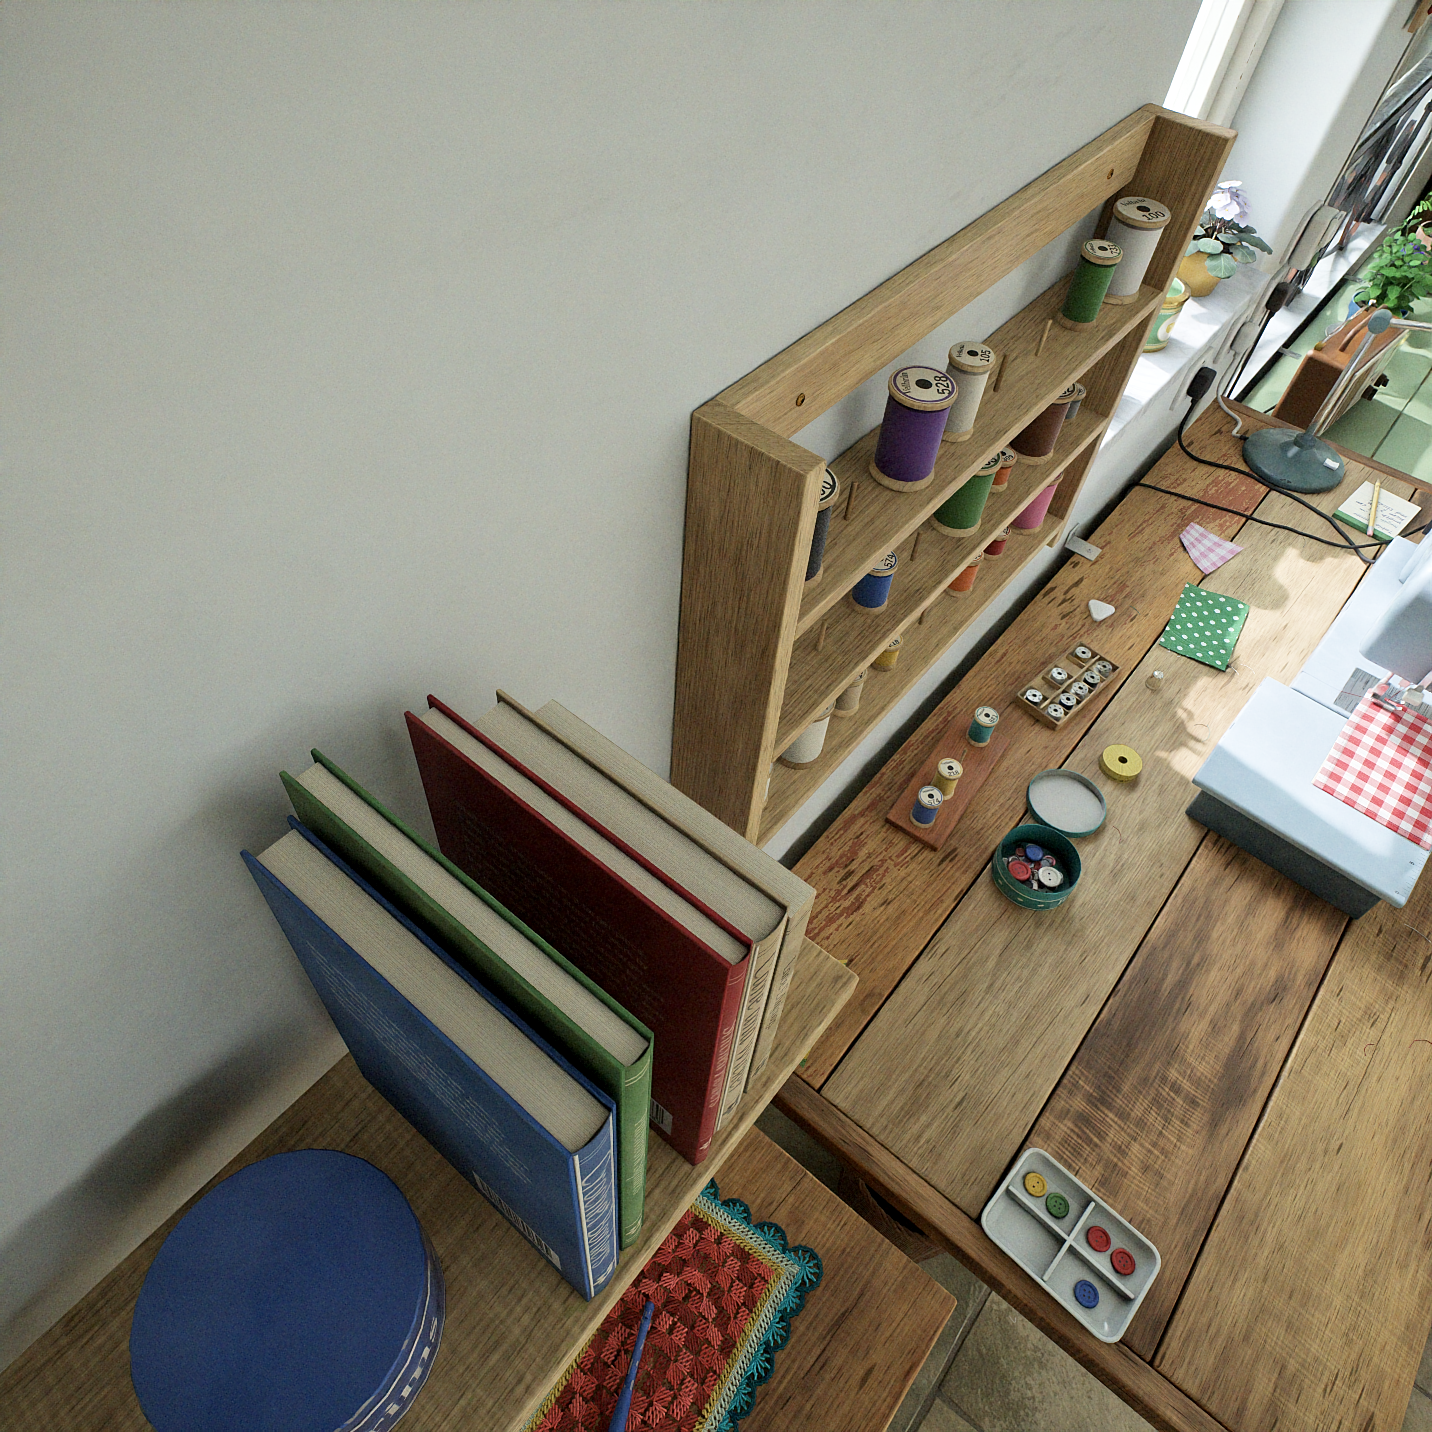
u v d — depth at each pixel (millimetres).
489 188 353
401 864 360
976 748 1291
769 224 496
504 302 386
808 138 484
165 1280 421
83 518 301
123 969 417
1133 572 1535
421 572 430
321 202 307
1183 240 844
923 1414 1504
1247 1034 1090
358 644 423
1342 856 1148
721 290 493
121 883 390
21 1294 482
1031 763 1297
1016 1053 1059
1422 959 1160
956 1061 1050
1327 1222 979
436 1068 373
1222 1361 901
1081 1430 1504
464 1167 495
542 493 467
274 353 321
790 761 844
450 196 342
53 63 239
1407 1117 1047
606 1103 325
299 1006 537
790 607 577
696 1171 531
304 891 367
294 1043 553
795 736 719
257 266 302
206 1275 422
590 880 386
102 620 324
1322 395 2018
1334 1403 889
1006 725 1333
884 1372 810
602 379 457
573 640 558
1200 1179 995
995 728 1329
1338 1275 951
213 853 422
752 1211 875
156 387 297
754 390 542
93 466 295
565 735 452
